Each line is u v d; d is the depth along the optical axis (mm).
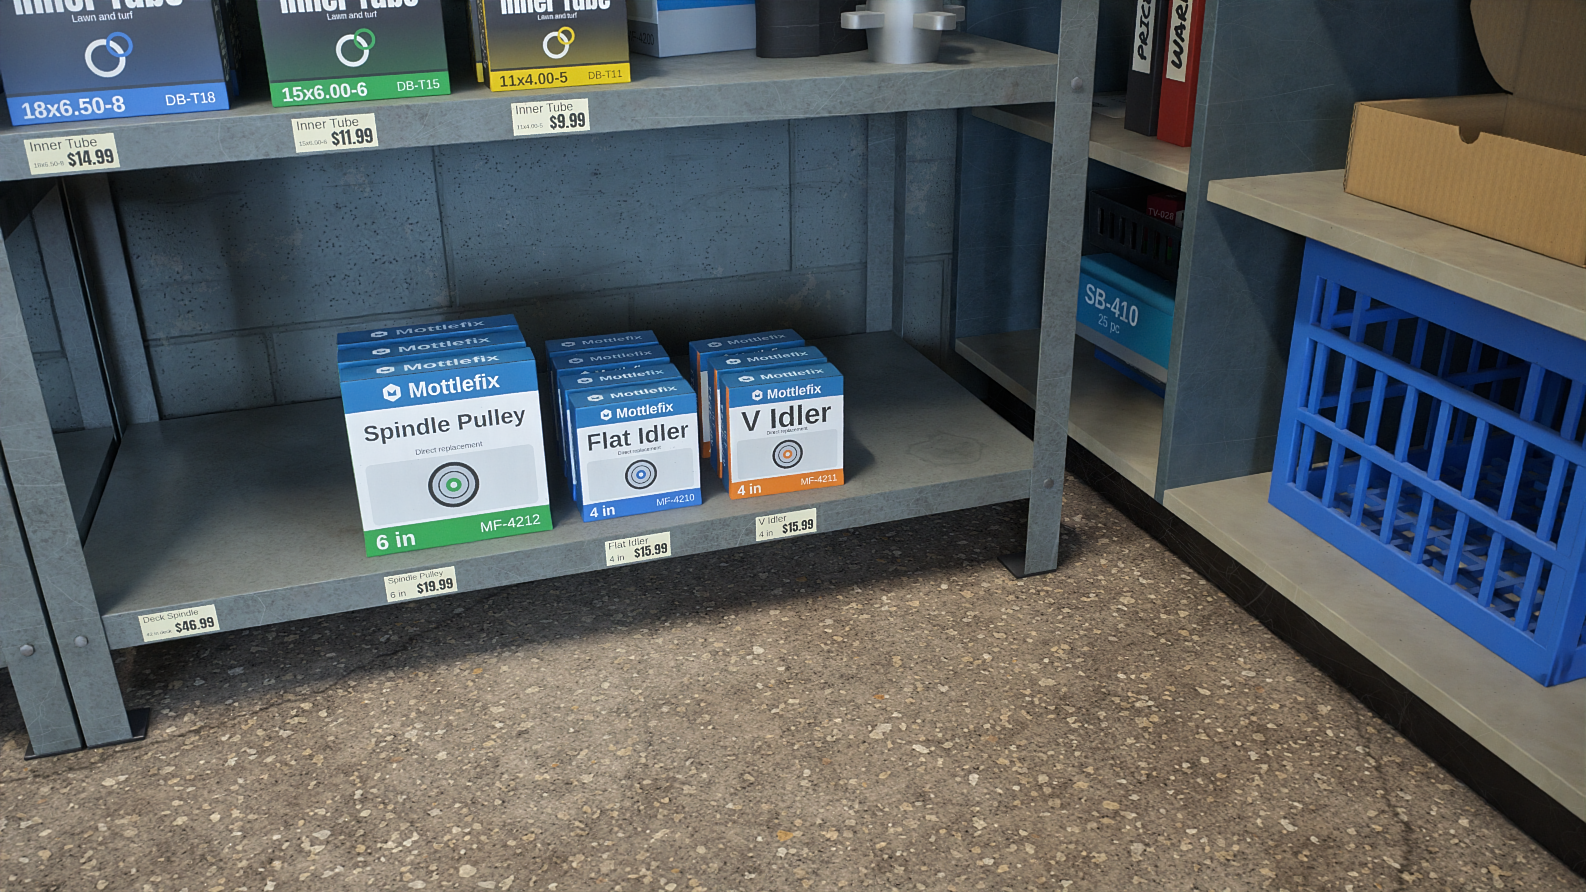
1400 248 930
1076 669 1150
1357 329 1078
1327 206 1044
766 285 1579
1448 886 892
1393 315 1175
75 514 1187
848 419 1372
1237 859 923
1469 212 963
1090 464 1483
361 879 916
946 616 1235
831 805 986
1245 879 904
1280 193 1087
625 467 1152
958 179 1593
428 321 1464
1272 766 1019
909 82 1067
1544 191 896
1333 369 1263
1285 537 1159
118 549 1123
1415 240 946
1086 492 1477
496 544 1125
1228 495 1239
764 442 1185
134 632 1033
